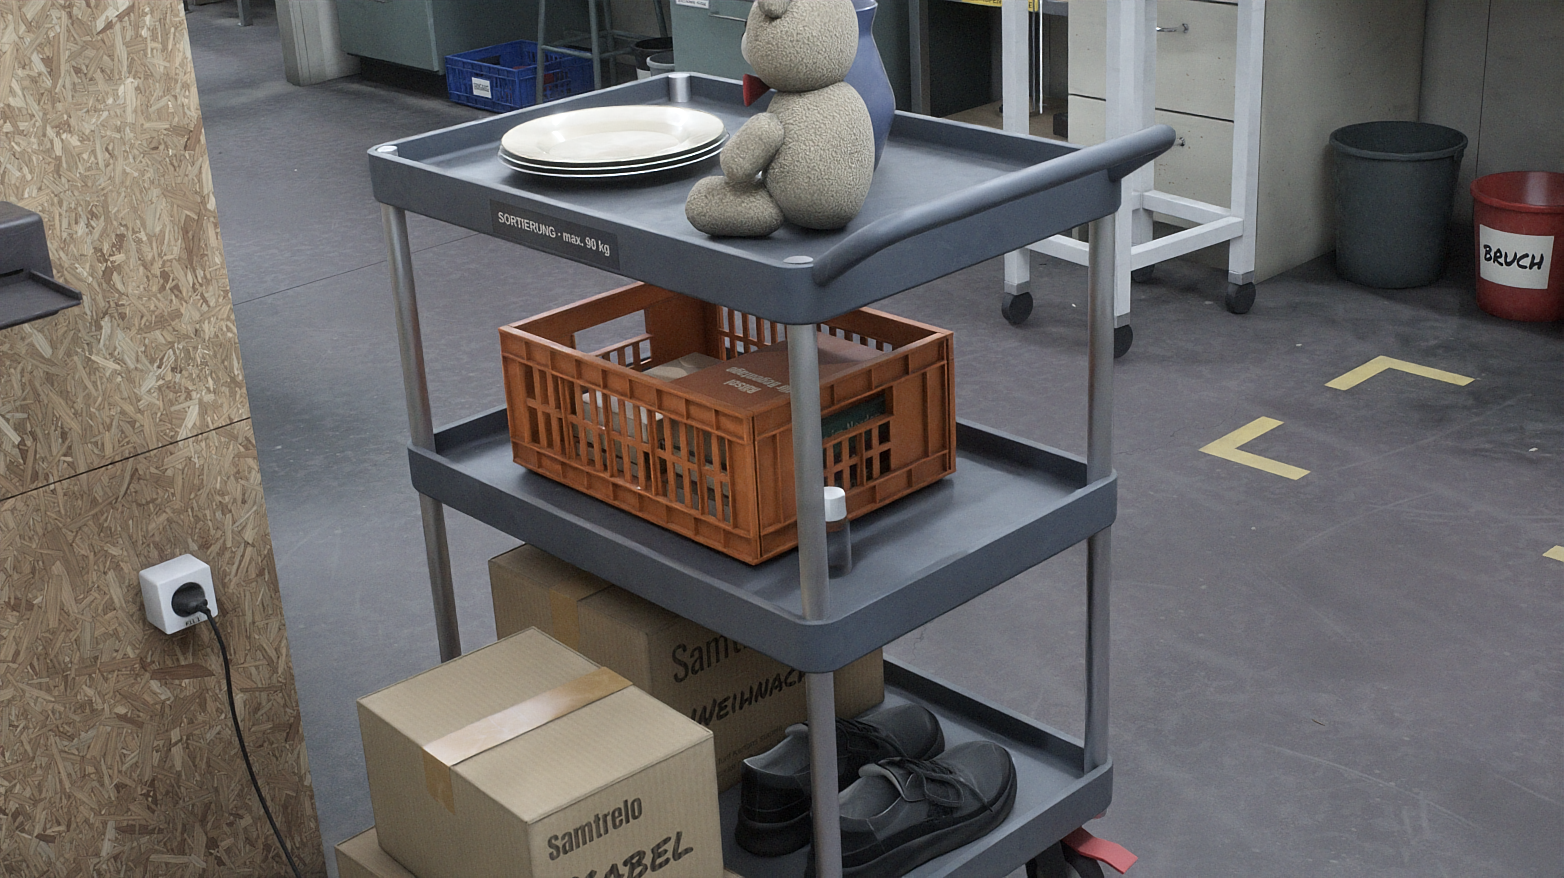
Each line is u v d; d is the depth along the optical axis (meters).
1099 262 1.992
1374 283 4.232
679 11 5.295
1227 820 2.454
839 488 1.954
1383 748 2.585
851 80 1.996
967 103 5.429
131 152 2.024
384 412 3.860
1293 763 2.563
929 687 2.417
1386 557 3.082
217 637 2.122
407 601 3.113
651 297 2.322
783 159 1.804
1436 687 2.718
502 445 2.322
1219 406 3.676
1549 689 2.697
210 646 2.234
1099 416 2.055
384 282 4.616
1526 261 3.940
